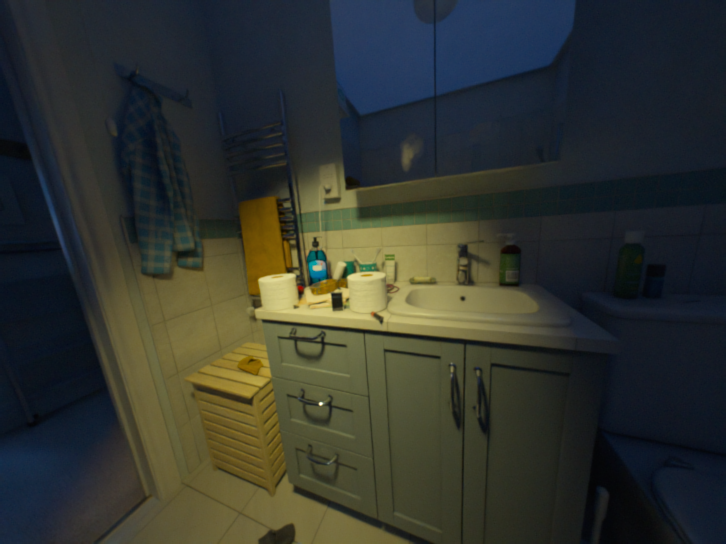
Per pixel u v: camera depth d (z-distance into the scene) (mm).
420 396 616
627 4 634
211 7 1079
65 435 1319
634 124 675
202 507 916
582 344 444
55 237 1546
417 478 676
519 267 788
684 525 454
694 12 597
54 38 683
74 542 835
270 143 1012
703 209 657
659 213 690
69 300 1578
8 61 660
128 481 1037
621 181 704
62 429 1365
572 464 508
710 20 591
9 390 1389
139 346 870
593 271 774
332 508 884
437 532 681
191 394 1054
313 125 1022
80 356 1652
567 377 483
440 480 649
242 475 980
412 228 955
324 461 804
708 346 571
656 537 538
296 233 1079
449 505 646
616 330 633
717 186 640
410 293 804
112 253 800
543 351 482
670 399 621
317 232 1119
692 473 536
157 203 893
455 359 552
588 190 735
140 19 884
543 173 773
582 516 523
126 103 846
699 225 666
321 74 964
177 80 1002
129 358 848
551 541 563
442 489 643
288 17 963
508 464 568
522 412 530
